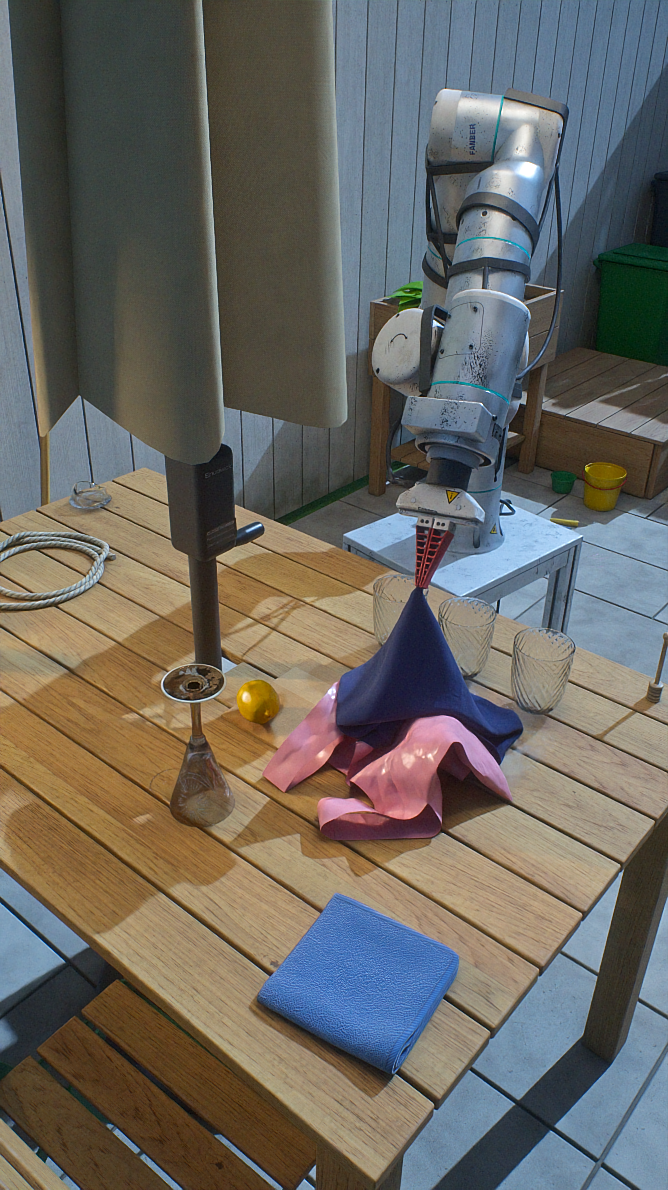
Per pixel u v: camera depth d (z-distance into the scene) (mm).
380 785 1120
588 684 1364
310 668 1379
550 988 1782
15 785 1164
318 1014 886
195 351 956
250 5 876
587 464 3726
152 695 1324
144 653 1410
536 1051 1673
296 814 1139
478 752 1131
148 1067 1148
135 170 897
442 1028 893
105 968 1742
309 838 1098
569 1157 1516
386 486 3691
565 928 995
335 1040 867
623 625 2867
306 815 1130
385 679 1138
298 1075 851
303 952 950
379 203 3181
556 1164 1507
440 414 1086
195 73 847
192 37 833
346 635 1461
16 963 1807
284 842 1092
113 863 1060
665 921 1921
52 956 1822
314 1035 885
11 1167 805
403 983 919
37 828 1104
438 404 1089
